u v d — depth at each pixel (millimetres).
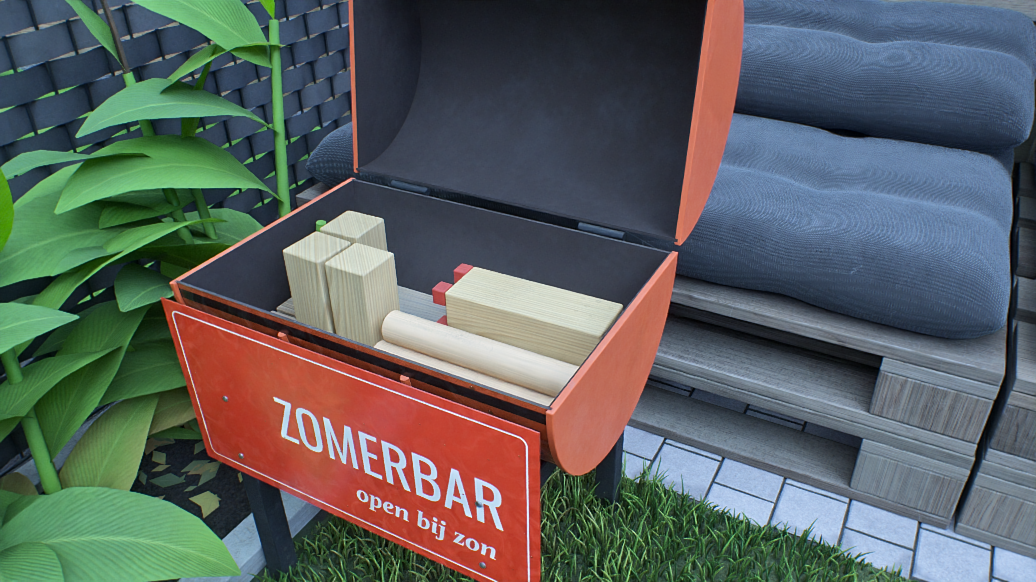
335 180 1444
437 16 1157
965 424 1058
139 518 908
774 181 1231
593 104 1087
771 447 1277
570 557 1104
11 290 1179
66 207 943
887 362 1072
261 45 1121
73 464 1085
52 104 1165
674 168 1028
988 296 995
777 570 1092
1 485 1063
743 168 1303
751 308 1140
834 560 1072
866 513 1183
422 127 1189
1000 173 1272
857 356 1292
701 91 862
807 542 1145
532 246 1024
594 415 800
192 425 1242
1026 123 1266
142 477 1240
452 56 1176
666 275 914
